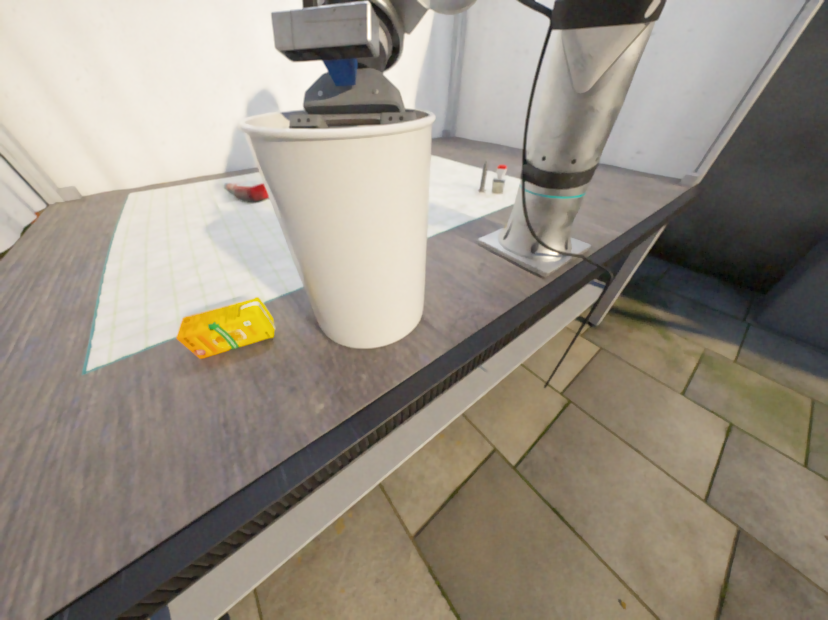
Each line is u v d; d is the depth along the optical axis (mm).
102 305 467
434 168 1119
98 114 851
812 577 704
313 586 705
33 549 225
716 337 1340
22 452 284
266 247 619
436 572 722
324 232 257
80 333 417
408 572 722
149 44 842
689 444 959
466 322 424
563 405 1079
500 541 768
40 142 813
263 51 1003
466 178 1006
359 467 709
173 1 825
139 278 529
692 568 720
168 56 875
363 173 224
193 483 260
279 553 583
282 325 424
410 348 385
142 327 424
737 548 750
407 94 1408
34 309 463
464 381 902
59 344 400
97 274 544
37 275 544
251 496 254
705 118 865
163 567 218
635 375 1180
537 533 780
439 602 681
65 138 841
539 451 949
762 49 737
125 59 831
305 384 342
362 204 241
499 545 761
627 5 307
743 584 697
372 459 723
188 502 249
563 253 503
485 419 1039
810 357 1239
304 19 213
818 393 1102
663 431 995
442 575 717
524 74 1242
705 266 1737
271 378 350
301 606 679
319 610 673
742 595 682
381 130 207
